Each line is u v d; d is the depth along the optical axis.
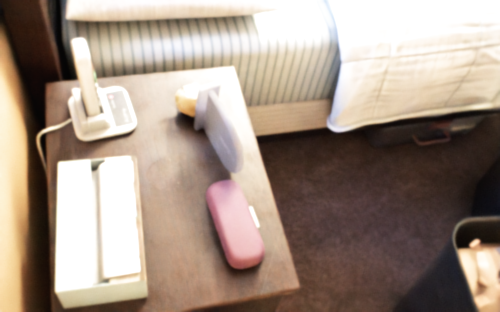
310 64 1.295
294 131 1.525
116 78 1.052
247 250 0.827
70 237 0.770
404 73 1.284
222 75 1.091
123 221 0.794
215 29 1.205
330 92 1.411
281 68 1.282
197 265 0.844
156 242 0.858
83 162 0.847
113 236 0.775
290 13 1.269
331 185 1.707
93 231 0.801
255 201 0.926
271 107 1.409
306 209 1.643
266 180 0.954
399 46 1.239
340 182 1.718
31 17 0.910
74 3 1.065
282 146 1.775
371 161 1.783
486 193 1.607
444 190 1.749
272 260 0.865
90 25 1.164
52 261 0.820
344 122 1.358
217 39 1.190
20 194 0.893
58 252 0.755
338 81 1.289
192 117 1.017
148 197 0.905
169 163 0.950
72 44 0.844
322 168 1.742
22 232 0.869
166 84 1.058
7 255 0.750
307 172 1.725
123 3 1.079
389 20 1.228
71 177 0.828
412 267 1.571
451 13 1.262
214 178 0.943
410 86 1.323
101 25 1.169
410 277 1.551
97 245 0.787
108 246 0.767
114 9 1.081
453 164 1.818
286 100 1.394
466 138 1.894
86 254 0.758
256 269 0.852
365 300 1.493
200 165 0.955
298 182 1.698
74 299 0.758
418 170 1.784
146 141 0.972
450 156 1.837
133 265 0.755
